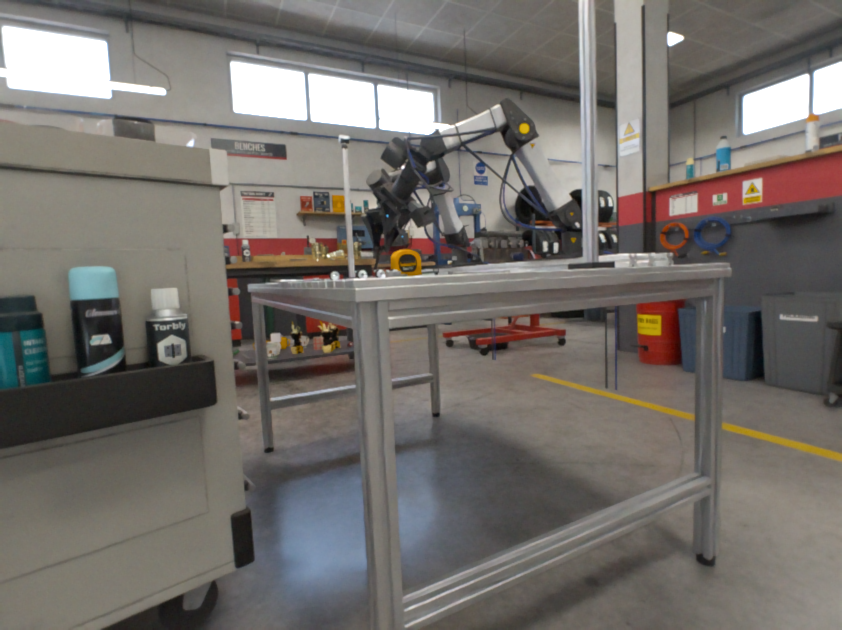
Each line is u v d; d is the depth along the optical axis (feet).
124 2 15.826
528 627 2.817
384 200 3.946
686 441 5.688
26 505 2.159
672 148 27.551
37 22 14.943
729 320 8.516
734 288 9.629
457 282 2.088
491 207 23.485
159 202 2.485
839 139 20.252
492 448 5.761
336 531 4.006
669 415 6.712
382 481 2.013
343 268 10.583
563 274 2.395
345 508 4.406
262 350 5.866
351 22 18.078
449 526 4.007
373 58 19.522
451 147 3.797
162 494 2.543
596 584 3.175
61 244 2.215
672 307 9.924
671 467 4.972
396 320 1.969
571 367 10.357
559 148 25.365
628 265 3.235
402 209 4.201
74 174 2.239
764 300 7.991
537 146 3.845
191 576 2.663
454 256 5.731
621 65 11.429
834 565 3.238
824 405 6.820
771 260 8.947
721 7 18.055
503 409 7.394
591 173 2.569
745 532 3.699
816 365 7.369
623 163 11.616
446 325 20.323
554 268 3.908
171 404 2.295
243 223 18.009
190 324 2.606
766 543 3.538
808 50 20.547
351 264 6.355
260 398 5.861
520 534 3.833
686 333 9.305
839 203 7.902
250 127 17.967
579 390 8.346
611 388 8.382
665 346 10.051
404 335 17.460
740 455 5.193
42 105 14.967
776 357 7.921
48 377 2.057
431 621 2.146
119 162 2.341
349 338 12.690
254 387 9.766
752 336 8.370
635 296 2.713
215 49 17.231
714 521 3.299
